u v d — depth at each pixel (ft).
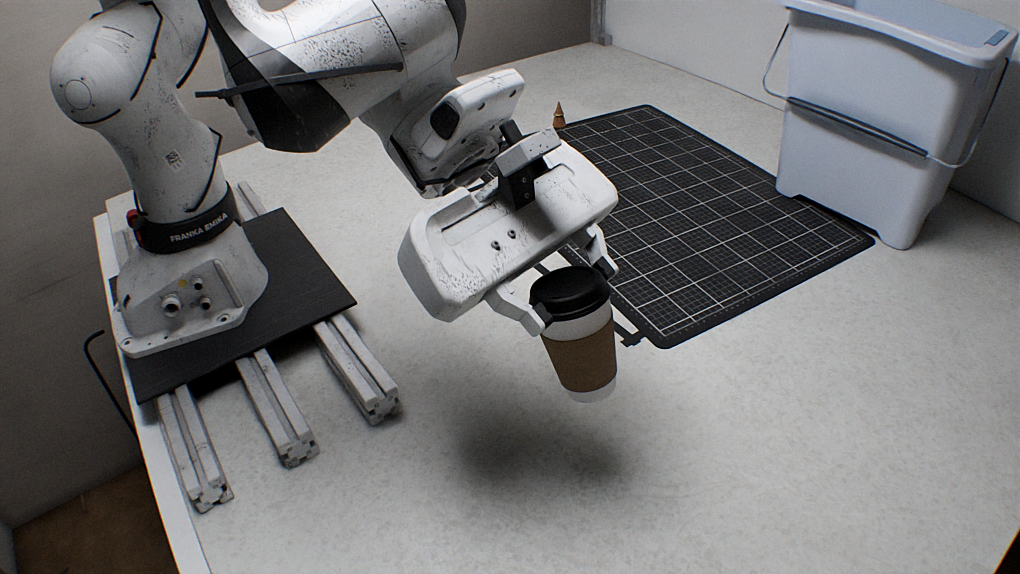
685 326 2.597
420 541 1.894
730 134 4.008
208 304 2.423
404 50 1.400
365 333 2.655
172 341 2.384
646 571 1.781
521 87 1.556
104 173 4.009
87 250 4.165
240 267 2.514
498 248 1.569
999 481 1.873
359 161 3.887
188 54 2.094
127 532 4.692
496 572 1.804
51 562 4.399
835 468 2.008
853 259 2.920
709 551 1.816
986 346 2.396
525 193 1.613
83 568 4.387
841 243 3.012
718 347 2.504
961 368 2.311
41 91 3.472
